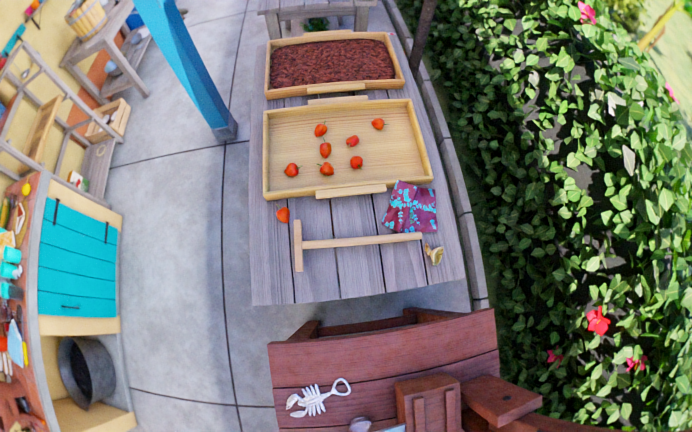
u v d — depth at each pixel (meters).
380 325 1.123
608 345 0.549
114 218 1.452
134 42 1.838
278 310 1.387
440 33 1.552
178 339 1.313
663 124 0.312
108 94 1.703
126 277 1.419
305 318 1.374
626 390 0.378
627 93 0.423
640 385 0.311
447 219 0.779
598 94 0.567
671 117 0.373
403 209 0.746
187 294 1.403
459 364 0.608
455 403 0.471
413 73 1.373
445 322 0.648
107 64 1.632
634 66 0.385
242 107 1.806
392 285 0.721
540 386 0.906
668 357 0.227
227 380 1.249
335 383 0.597
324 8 1.077
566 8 0.541
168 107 1.837
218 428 1.141
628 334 0.456
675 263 0.286
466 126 1.490
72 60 1.211
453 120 1.612
